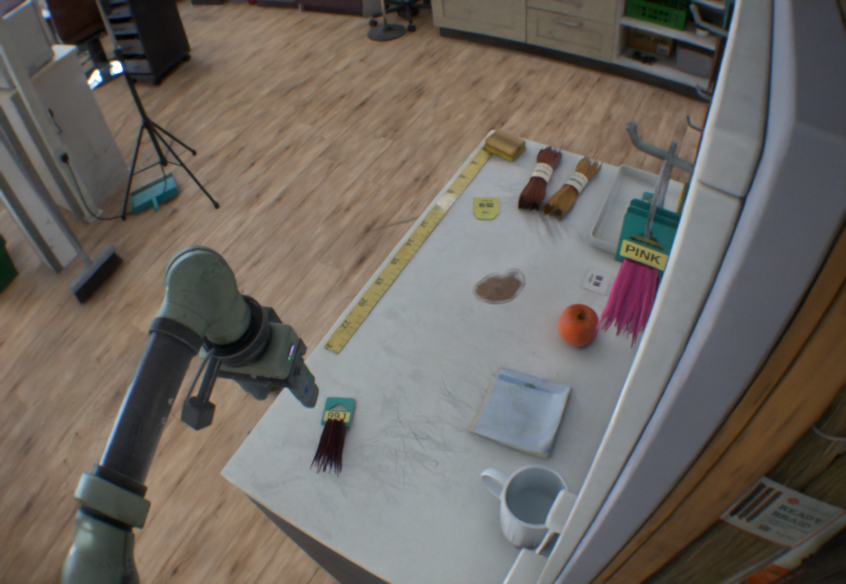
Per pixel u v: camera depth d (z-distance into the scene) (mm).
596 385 837
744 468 133
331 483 780
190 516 1615
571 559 290
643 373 155
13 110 2055
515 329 914
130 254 2377
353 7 3569
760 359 104
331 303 2090
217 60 3502
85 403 1901
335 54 3317
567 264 987
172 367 426
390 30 3409
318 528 739
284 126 2853
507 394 833
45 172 2374
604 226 1031
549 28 2865
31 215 2117
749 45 114
